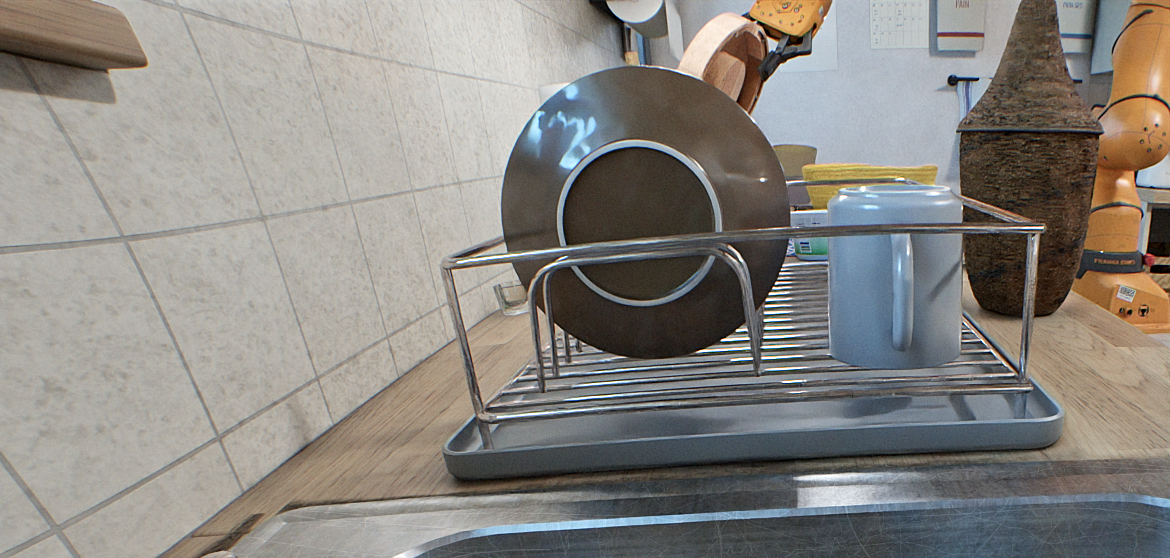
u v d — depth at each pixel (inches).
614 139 13.72
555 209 14.45
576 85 13.50
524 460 13.97
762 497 12.80
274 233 15.69
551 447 13.85
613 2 45.30
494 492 13.47
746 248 15.27
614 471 14.32
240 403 14.64
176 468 12.83
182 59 13.13
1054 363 19.28
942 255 14.28
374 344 20.25
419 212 22.85
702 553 12.66
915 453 14.36
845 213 14.11
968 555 12.81
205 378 13.61
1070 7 87.08
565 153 13.89
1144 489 12.47
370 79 19.61
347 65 18.47
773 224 15.19
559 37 38.12
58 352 10.61
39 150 10.52
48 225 10.57
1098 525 12.59
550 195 14.32
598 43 46.98
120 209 11.74
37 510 10.20
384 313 20.80
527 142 14.01
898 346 14.04
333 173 17.96
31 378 10.21
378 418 18.40
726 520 12.37
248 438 14.88
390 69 20.70
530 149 14.05
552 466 14.06
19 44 9.83
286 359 16.22
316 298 17.38
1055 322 23.24
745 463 14.31
